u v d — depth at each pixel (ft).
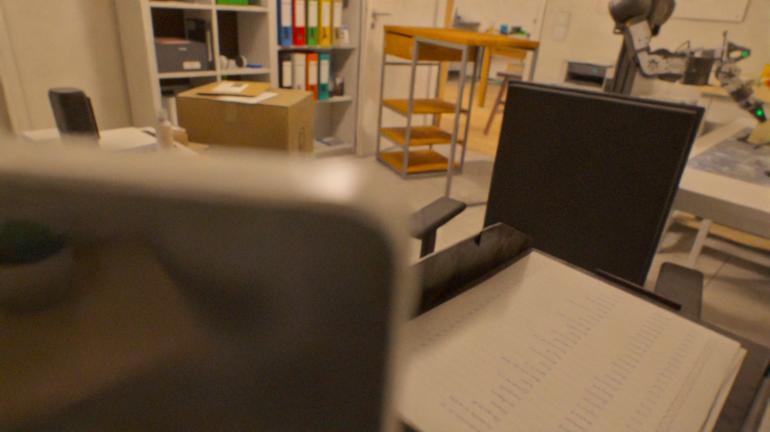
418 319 1.404
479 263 1.659
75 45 8.326
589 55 10.500
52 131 4.006
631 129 3.408
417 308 1.471
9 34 7.663
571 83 9.908
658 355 1.342
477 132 15.633
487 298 1.529
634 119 3.375
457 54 10.296
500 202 4.141
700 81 4.863
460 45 8.321
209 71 8.925
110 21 8.567
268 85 7.173
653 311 1.539
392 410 0.266
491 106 19.984
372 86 11.684
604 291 1.624
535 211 3.986
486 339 1.344
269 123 6.224
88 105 3.457
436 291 1.517
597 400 1.169
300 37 10.351
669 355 1.346
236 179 0.221
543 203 3.925
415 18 12.368
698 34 8.994
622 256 3.707
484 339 1.344
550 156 3.780
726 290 7.343
